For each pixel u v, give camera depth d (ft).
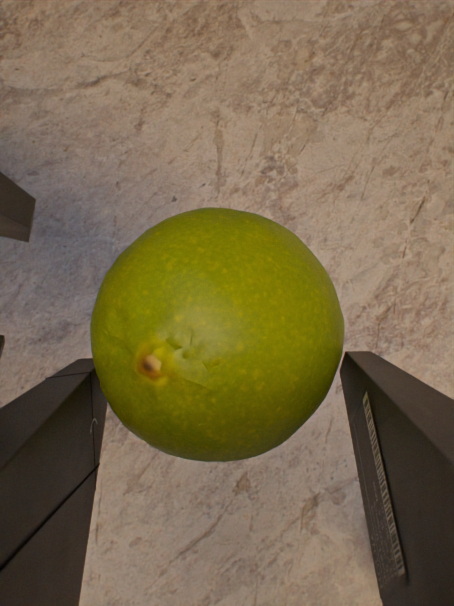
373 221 0.964
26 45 1.135
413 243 0.947
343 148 1.010
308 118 1.034
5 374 0.937
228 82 1.071
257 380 0.340
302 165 1.007
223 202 0.998
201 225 0.368
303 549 0.822
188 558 0.831
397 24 1.078
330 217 0.973
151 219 0.999
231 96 1.061
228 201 0.998
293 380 0.356
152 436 0.361
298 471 0.854
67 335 0.948
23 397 0.341
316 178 0.997
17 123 1.082
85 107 1.081
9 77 1.115
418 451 0.273
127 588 0.826
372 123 1.020
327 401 0.881
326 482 0.847
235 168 1.016
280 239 0.382
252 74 1.072
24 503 0.264
